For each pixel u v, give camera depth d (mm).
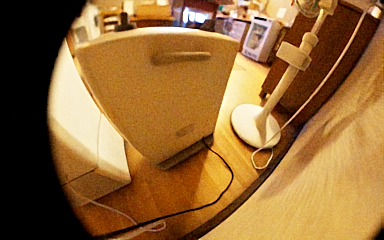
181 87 165
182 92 175
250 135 464
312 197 79
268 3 1423
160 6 443
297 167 187
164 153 252
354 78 213
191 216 213
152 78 115
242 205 213
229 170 356
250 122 509
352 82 215
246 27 1646
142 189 210
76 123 64
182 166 313
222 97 286
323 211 51
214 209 248
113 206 127
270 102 436
